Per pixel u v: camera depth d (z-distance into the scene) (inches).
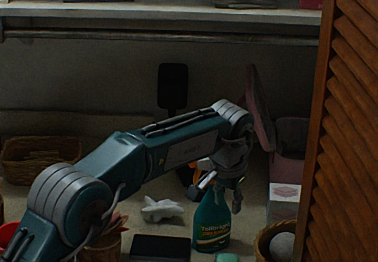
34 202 38.31
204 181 50.23
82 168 39.69
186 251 59.88
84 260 56.96
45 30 61.54
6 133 78.72
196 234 60.07
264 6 59.14
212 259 59.89
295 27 74.80
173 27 75.03
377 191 32.33
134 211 66.05
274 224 59.97
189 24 74.86
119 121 77.86
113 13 58.10
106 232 55.95
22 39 71.76
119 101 78.95
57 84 78.13
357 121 35.25
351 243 36.18
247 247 61.53
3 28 61.51
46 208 37.72
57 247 37.72
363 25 33.92
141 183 42.15
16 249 37.84
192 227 64.03
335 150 39.54
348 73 37.09
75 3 59.24
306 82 77.60
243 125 47.72
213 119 46.35
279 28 74.89
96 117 77.68
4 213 64.95
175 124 44.67
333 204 39.37
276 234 60.49
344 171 37.70
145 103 79.02
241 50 76.07
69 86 78.22
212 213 59.16
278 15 57.98
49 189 37.95
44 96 78.80
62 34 61.56
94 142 77.80
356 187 36.06
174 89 74.68
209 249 60.54
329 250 39.78
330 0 38.48
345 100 37.27
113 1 59.70
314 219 42.82
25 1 59.55
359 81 34.57
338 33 38.73
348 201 37.18
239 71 77.15
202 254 60.48
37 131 78.55
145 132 42.46
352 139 36.07
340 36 38.46
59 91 78.51
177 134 43.50
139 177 41.07
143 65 77.01
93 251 56.06
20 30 61.53
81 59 76.78
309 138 43.35
